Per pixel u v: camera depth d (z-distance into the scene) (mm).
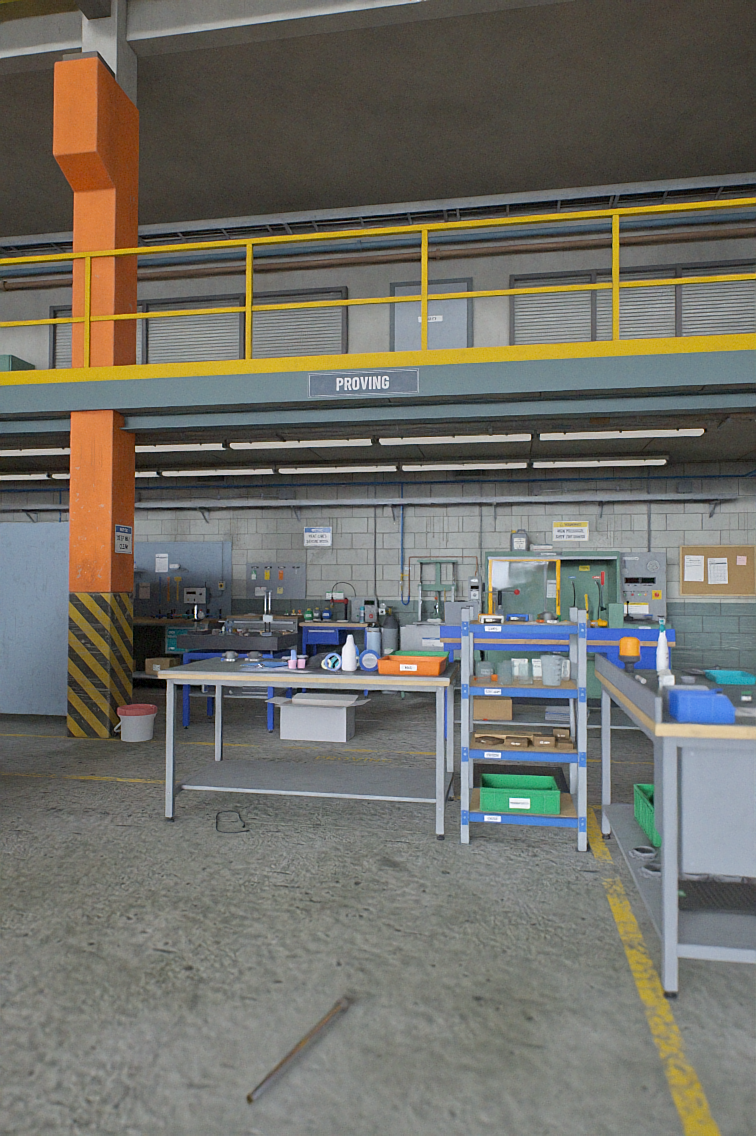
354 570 9206
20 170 8536
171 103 7339
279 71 6876
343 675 3807
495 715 6196
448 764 4430
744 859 2301
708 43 6497
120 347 6351
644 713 2474
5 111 7476
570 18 6220
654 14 6172
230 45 6549
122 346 6384
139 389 6135
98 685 6196
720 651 8442
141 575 9681
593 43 6504
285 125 7680
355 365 5839
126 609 6458
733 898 2589
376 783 4154
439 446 7760
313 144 8007
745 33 6378
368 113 7479
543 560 8084
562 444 7620
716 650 8449
